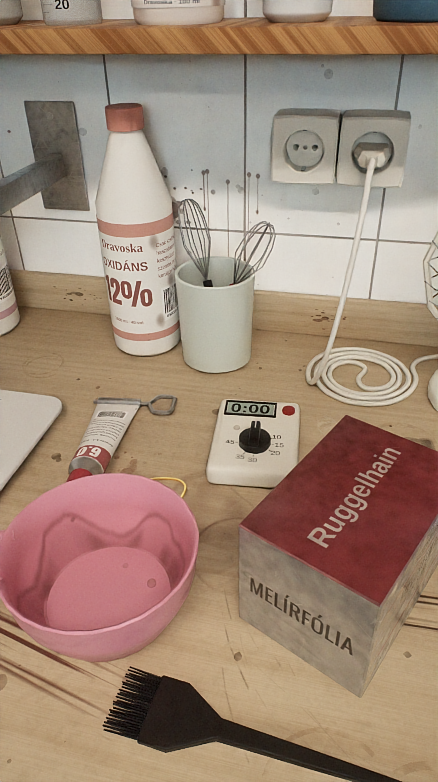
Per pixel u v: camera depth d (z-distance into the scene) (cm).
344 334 70.2
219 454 50.2
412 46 41.1
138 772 32.0
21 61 62.5
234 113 60.4
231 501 48.6
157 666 36.9
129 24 48.7
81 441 52.8
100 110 63.4
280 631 37.1
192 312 60.6
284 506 35.6
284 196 64.0
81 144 66.1
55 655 37.7
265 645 38.0
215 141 62.4
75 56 60.9
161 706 34.3
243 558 35.8
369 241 64.6
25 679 36.3
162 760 32.4
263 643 38.1
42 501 40.9
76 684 36.1
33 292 77.5
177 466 52.3
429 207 61.1
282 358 67.0
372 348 68.4
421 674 36.2
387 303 67.0
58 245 74.2
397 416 57.7
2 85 64.4
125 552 43.6
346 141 55.5
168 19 46.1
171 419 58.0
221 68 58.3
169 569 42.0
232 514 47.4
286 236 66.5
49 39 46.5
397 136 54.2
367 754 32.5
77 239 73.0
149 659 37.3
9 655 37.8
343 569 31.7
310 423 57.0
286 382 63.0
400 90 55.8
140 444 54.9
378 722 33.9
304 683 35.8
